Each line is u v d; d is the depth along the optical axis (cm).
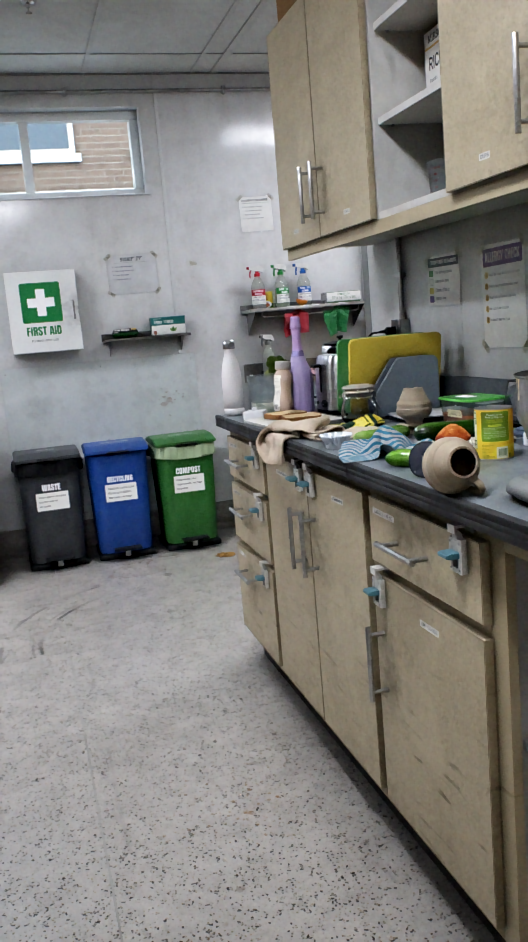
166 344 514.0
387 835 205.5
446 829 166.9
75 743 265.9
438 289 270.2
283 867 196.8
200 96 499.6
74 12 389.4
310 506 223.9
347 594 204.9
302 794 226.4
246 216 516.1
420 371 257.3
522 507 130.8
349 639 207.5
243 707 280.9
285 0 276.6
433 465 141.1
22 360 493.0
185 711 281.6
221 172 508.8
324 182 259.2
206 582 422.6
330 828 210.3
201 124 501.9
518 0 156.4
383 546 168.8
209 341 520.7
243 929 177.7
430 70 220.5
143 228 501.1
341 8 231.5
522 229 223.1
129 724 275.7
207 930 178.3
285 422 231.5
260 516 270.9
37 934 181.5
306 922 178.2
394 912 179.0
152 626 365.9
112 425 511.5
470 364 257.4
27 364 494.0
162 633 356.4
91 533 517.0
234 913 182.8
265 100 510.0
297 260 528.6
